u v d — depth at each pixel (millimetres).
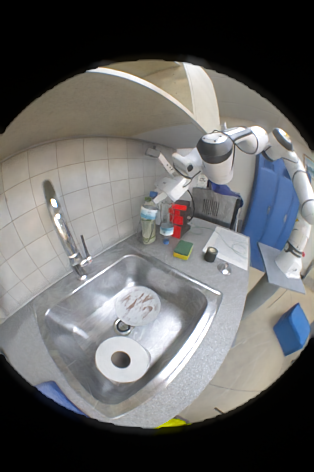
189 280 383
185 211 550
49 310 260
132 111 151
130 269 540
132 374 121
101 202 428
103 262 465
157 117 191
